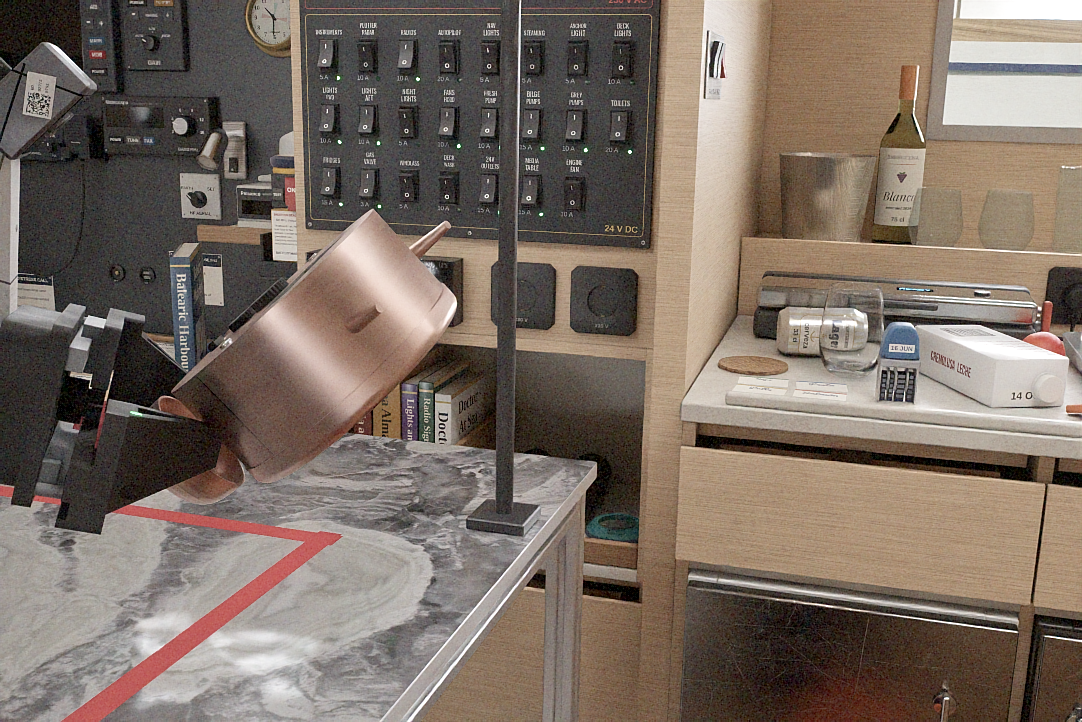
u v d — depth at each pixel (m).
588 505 1.616
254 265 2.142
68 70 0.423
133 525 1.094
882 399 1.308
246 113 2.078
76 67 0.443
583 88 1.344
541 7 1.337
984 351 1.311
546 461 1.311
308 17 1.423
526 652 1.541
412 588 0.967
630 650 1.495
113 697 0.784
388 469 1.272
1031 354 1.300
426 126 1.410
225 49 2.062
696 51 1.246
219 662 0.836
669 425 1.349
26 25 2.141
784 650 1.302
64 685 0.800
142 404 0.518
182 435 0.432
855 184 1.806
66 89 0.424
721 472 1.302
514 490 1.212
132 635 0.875
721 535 1.318
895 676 1.271
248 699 0.786
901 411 1.222
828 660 1.289
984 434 1.199
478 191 1.410
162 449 0.426
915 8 1.920
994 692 1.243
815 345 1.501
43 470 0.428
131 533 1.075
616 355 1.412
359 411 0.423
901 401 1.309
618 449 1.792
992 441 1.198
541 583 1.551
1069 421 1.181
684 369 1.329
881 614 1.260
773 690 1.317
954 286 1.632
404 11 1.386
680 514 1.327
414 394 1.558
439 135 1.393
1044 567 1.221
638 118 1.333
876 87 1.965
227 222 2.139
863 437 1.237
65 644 0.858
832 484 1.268
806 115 2.008
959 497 1.231
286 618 0.908
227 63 2.067
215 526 1.095
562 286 1.412
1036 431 1.187
